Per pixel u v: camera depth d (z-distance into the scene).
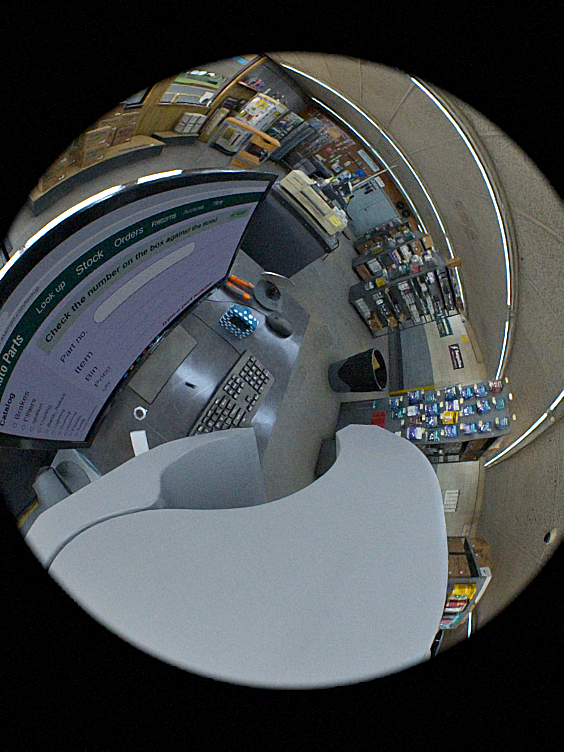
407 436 1.577
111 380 0.191
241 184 0.158
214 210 0.169
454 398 1.438
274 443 1.718
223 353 0.487
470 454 1.610
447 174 0.710
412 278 2.579
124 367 0.216
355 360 2.225
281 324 0.616
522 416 0.939
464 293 2.837
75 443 0.120
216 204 0.161
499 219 0.423
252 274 0.606
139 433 0.280
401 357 4.556
